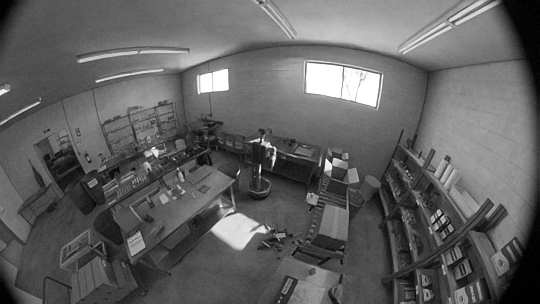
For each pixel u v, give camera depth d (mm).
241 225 1975
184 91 5075
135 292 444
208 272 1159
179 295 742
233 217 2123
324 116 2561
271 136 3485
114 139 2853
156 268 791
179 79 4827
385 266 795
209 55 2917
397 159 1620
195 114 5197
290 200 2504
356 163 2479
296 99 2764
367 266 947
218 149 4604
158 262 942
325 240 858
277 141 3158
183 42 1676
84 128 1690
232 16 1113
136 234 803
